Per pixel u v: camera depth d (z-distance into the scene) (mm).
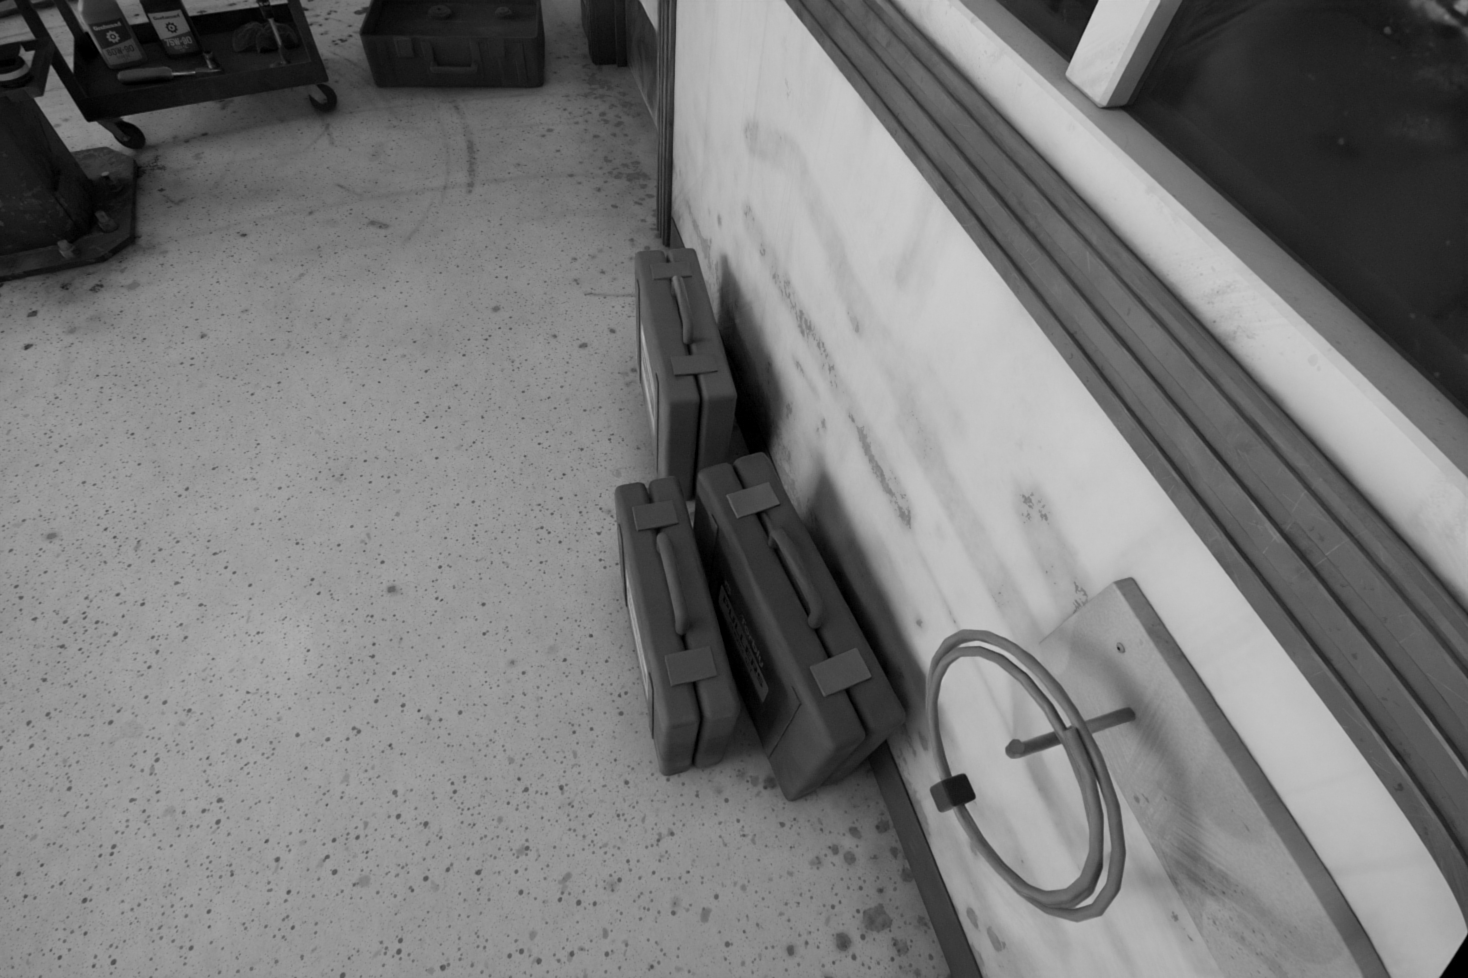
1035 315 523
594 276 1698
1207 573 441
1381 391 343
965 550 714
